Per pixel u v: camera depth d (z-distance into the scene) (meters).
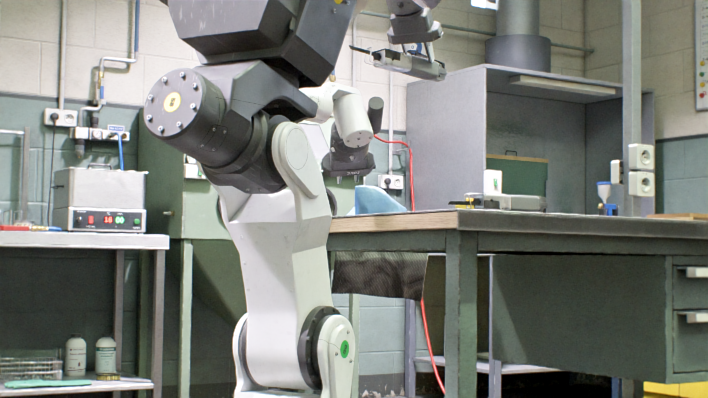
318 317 1.651
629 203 3.090
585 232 2.016
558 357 2.477
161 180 4.547
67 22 4.708
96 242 4.105
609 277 2.343
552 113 6.037
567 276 2.463
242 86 1.476
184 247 4.320
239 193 1.690
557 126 6.053
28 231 4.164
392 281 2.674
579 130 6.146
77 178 4.172
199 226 4.349
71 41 4.713
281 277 1.627
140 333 4.756
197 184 4.354
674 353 2.203
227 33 1.524
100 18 4.792
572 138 6.113
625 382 2.946
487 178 5.021
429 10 2.173
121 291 4.714
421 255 2.723
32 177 4.590
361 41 5.560
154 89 1.460
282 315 1.638
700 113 5.629
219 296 4.551
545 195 5.930
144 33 4.903
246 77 1.486
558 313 2.485
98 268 4.731
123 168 4.817
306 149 1.588
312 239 1.651
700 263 2.261
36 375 4.449
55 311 4.617
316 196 1.616
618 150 5.930
